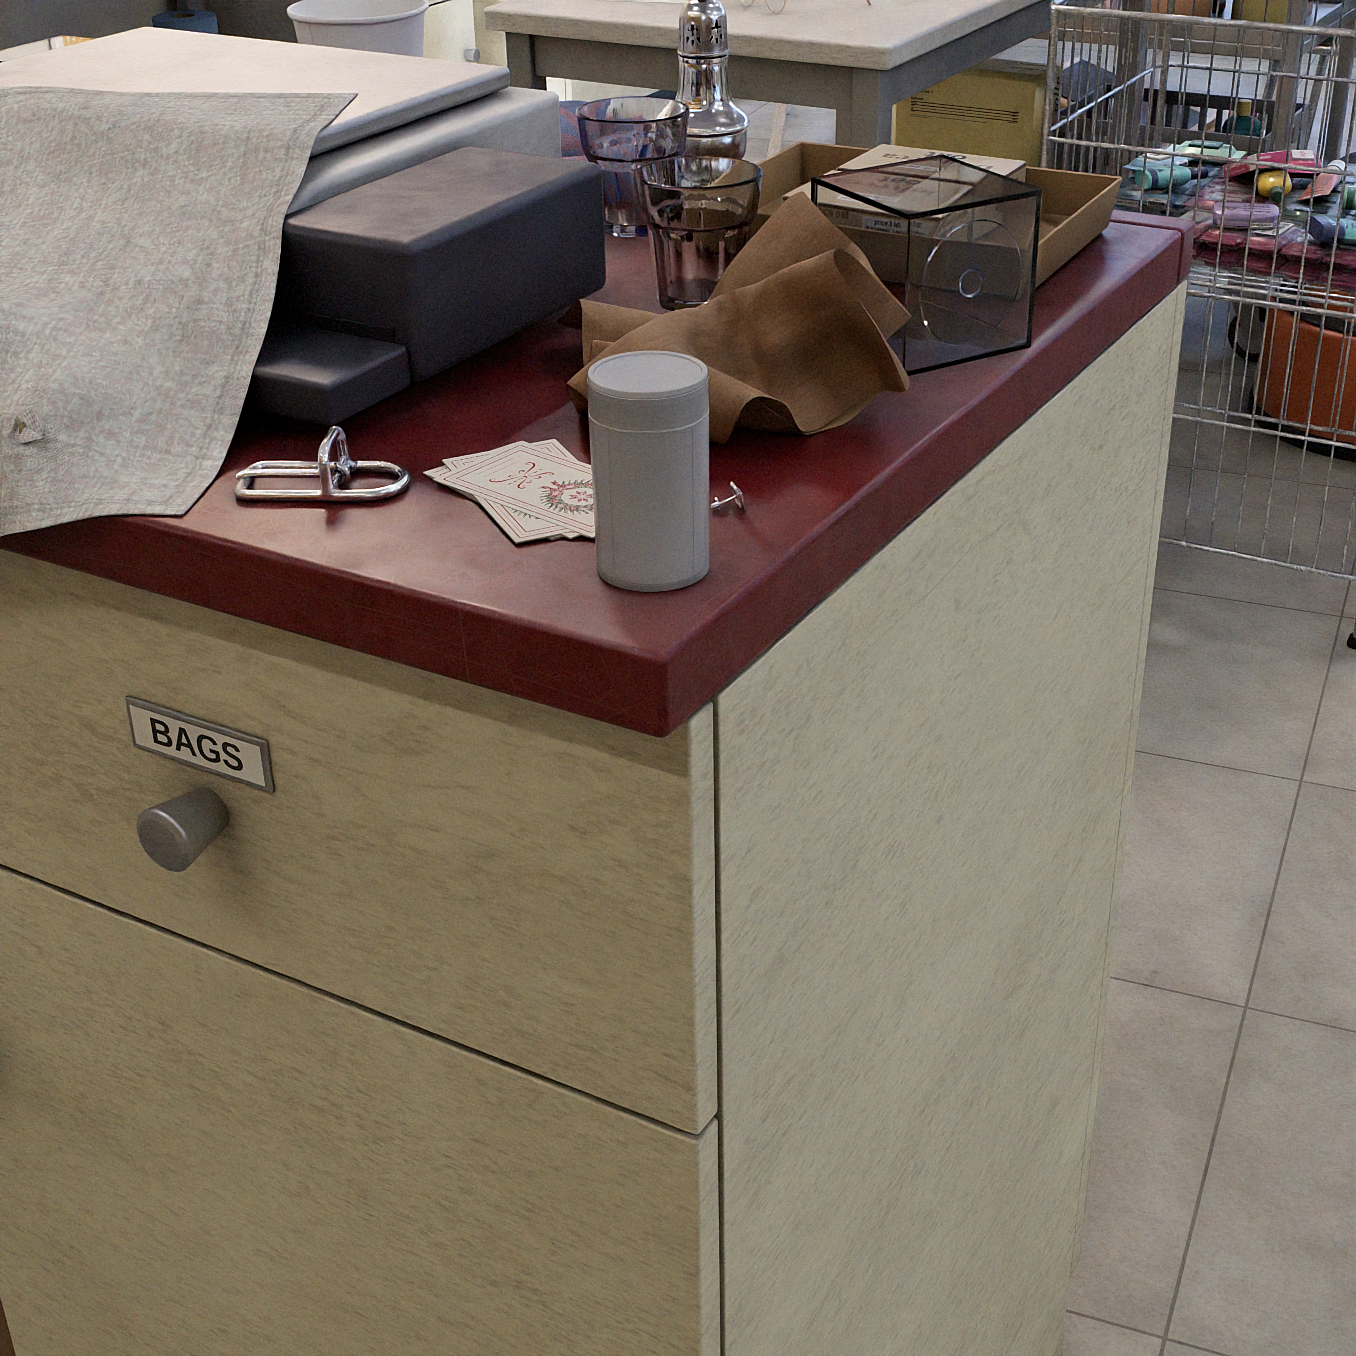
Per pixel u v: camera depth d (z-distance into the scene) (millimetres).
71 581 845
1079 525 1053
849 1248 997
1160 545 2865
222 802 856
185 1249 1044
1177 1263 1638
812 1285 959
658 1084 791
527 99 1046
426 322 861
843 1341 1025
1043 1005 1227
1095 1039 1378
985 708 985
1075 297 995
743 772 744
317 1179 949
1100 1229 1674
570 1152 839
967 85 3616
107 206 925
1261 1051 1873
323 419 826
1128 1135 1775
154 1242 1058
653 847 734
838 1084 923
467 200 899
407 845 806
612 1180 833
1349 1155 1747
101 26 4027
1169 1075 1845
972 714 969
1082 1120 1402
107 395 820
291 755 819
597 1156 831
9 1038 1043
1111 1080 1841
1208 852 2169
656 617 691
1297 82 2304
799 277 813
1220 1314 1589
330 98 988
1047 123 2486
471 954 815
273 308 898
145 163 936
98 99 989
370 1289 968
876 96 2391
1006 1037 1167
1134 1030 1904
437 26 4468
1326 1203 1696
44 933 979
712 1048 784
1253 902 2085
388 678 768
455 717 758
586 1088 815
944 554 881
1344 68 3608
